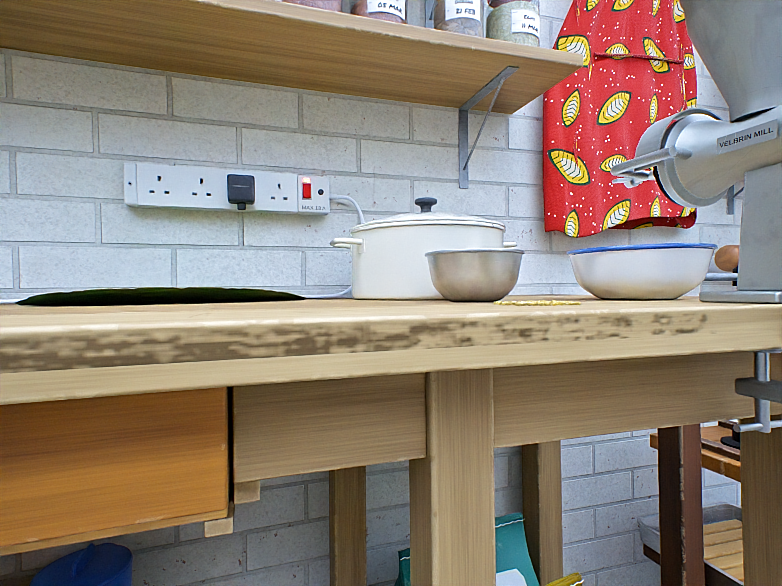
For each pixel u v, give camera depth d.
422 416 0.381
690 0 0.436
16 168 0.725
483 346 0.303
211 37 0.681
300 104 0.856
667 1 1.016
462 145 0.954
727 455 0.844
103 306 0.529
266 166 0.838
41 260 0.736
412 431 0.379
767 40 0.392
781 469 0.517
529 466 0.967
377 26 0.673
